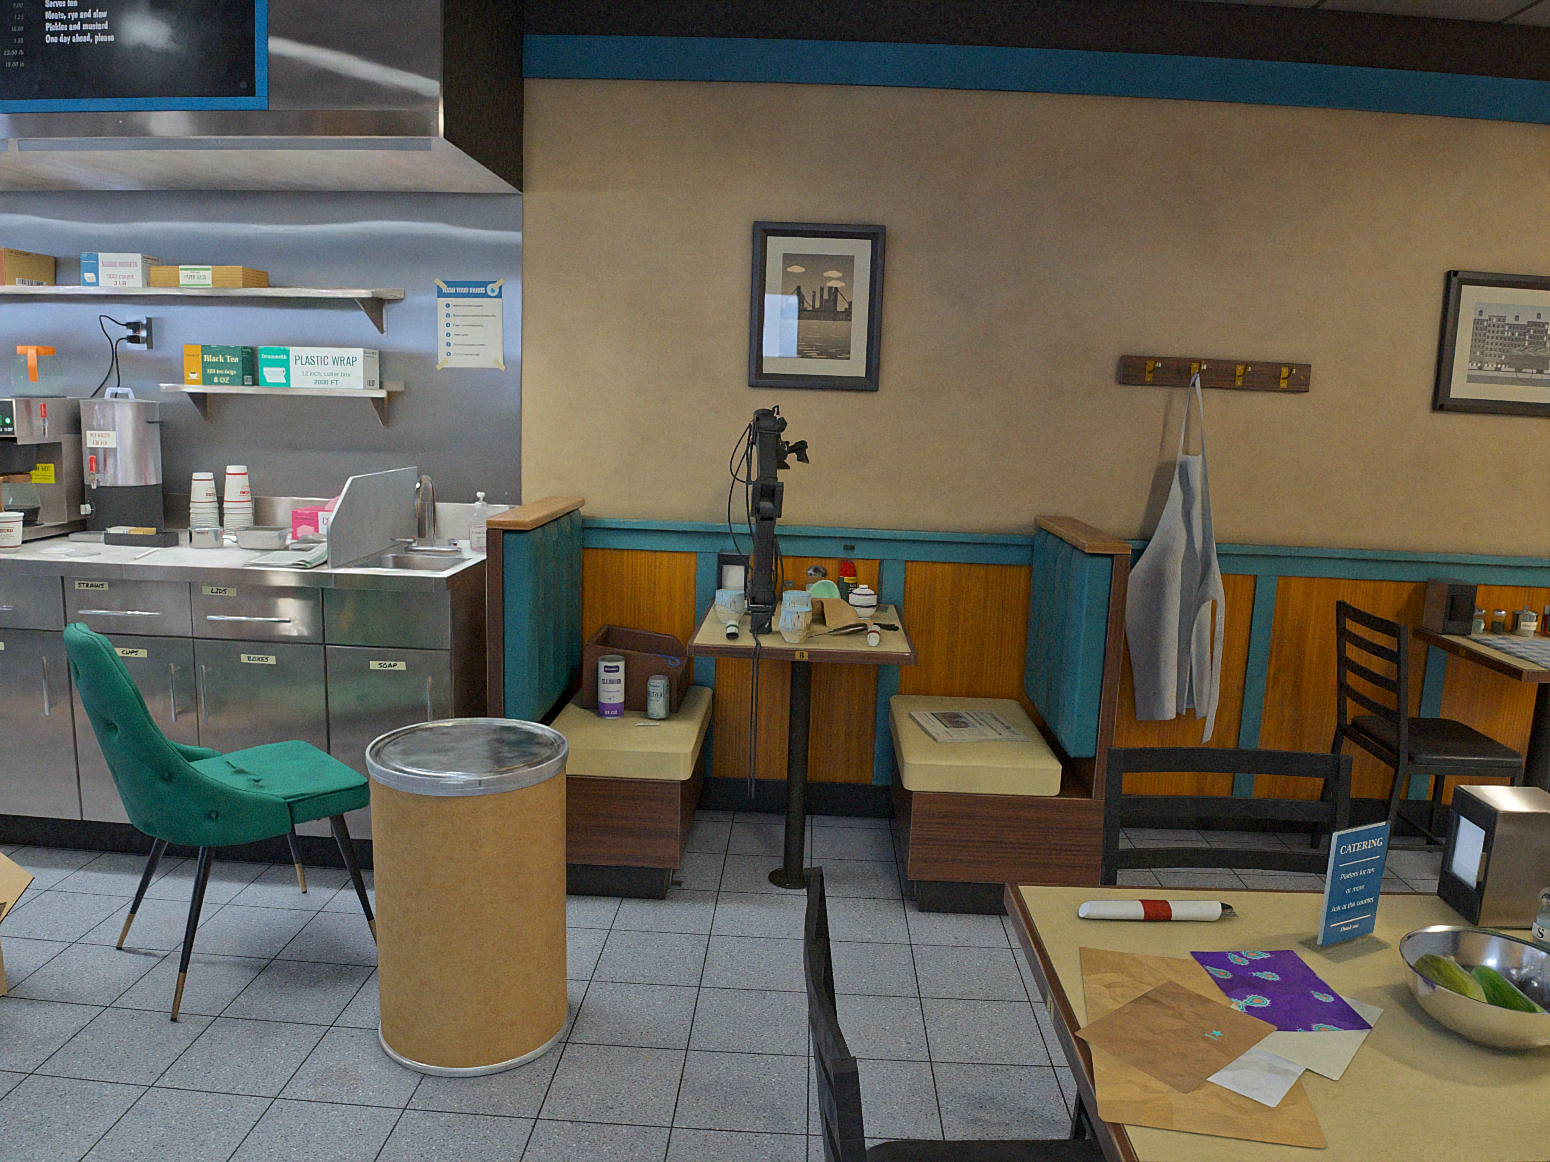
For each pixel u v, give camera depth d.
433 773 2.173
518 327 3.561
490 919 2.206
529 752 2.316
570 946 2.811
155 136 2.727
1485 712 3.659
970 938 2.934
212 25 2.690
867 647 2.997
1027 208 3.454
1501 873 1.401
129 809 2.426
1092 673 2.948
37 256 3.464
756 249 3.476
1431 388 3.501
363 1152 1.994
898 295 3.511
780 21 3.372
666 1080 2.265
